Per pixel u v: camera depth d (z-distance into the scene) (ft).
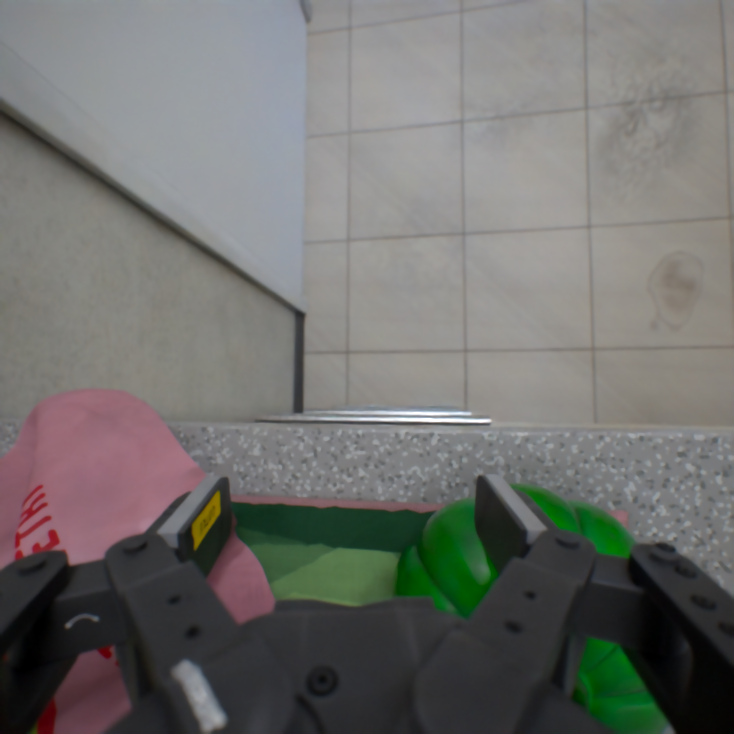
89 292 1.401
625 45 3.542
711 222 3.343
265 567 0.741
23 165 1.179
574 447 0.672
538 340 3.504
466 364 3.590
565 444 0.675
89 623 0.276
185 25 1.983
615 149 3.499
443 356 3.627
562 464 0.674
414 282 3.709
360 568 0.713
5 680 0.259
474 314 3.606
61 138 1.244
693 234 3.358
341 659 0.206
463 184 3.699
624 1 3.567
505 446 0.690
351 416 1.098
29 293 1.190
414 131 3.799
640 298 3.392
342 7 3.994
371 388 3.713
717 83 3.403
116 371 1.522
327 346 3.805
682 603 0.242
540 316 3.514
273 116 3.123
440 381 3.617
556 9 3.657
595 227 3.485
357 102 3.908
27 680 0.259
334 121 3.934
